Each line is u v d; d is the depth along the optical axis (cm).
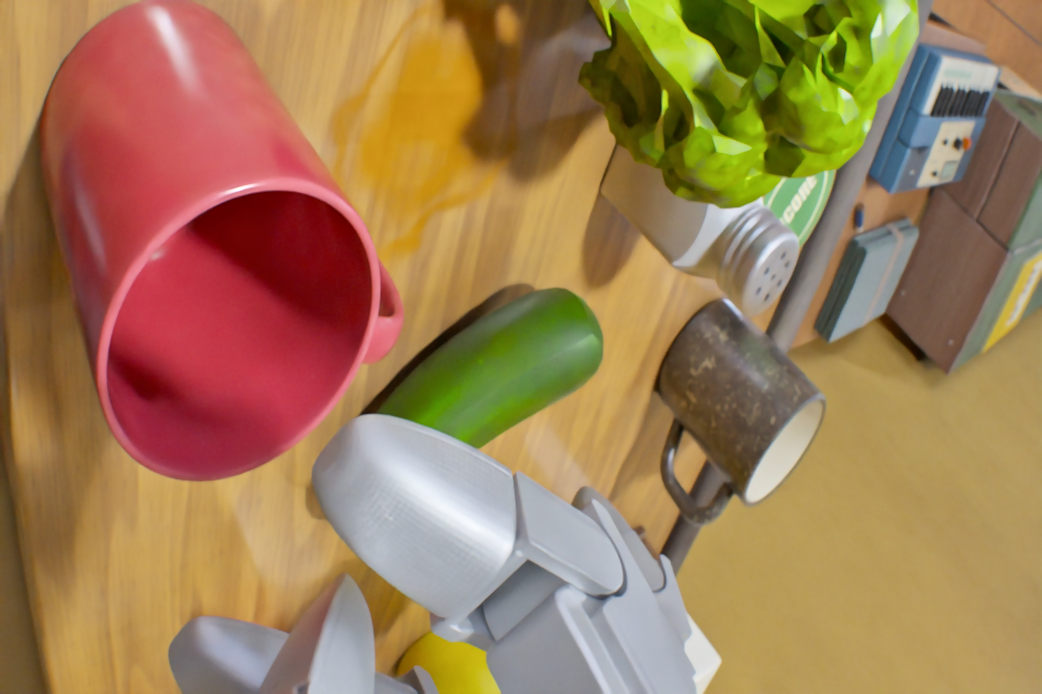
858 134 27.1
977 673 95.7
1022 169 126.6
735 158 26.9
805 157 27.3
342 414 40.1
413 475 13.3
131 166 19.2
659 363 56.9
